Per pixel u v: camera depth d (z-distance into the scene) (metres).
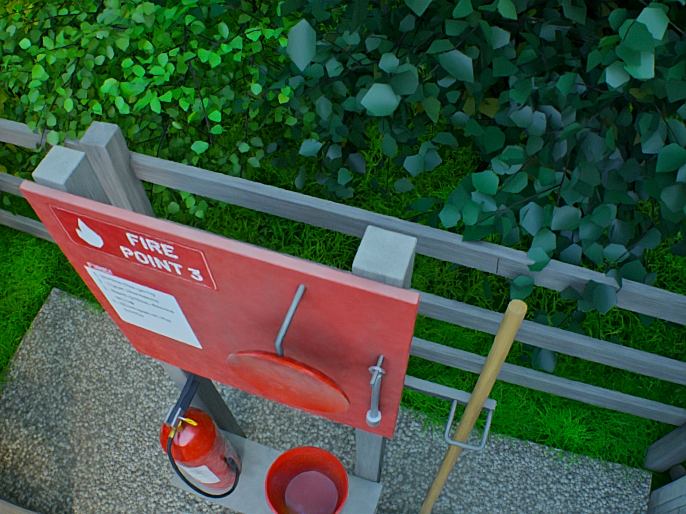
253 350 0.835
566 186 1.479
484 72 1.797
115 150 1.590
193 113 1.606
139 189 1.776
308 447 1.664
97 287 1.134
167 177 1.685
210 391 1.729
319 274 0.786
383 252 0.780
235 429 2.067
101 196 0.972
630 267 1.443
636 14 1.251
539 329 1.716
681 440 1.854
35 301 2.561
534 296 2.544
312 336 0.956
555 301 2.506
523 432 2.214
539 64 1.421
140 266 0.965
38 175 0.872
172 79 2.295
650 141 1.270
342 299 0.815
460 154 3.015
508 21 1.573
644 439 2.168
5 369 2.370
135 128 2.051
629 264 1.432
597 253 1.461
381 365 0.918
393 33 1.925
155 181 1.726
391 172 2.956
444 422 2.251
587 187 1.252
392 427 1.222
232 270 0.857
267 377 0.924
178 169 1.650
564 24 1.359
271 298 0.890
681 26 1.288
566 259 1.485
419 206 1.845
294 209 1.604
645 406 1.887
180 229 0.831
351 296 0.800
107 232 0.900
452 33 1.248
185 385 1.456
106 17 1.543
